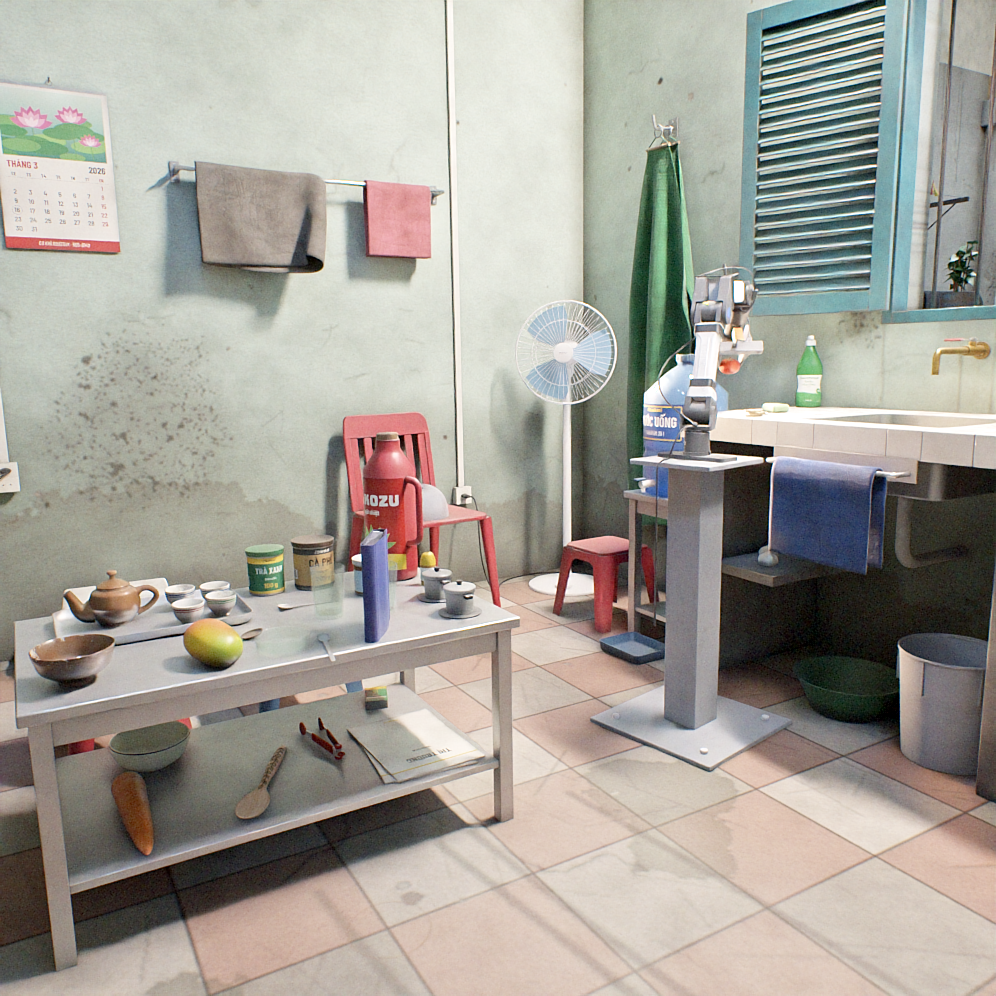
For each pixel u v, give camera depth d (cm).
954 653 206.8
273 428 311.7
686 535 208.8
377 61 312.3
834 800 181.9
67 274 271.2
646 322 327.9
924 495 190.9
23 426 270.9
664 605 286.1
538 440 371.7
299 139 302.0
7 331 265.0
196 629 144.4
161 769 172.2
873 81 237.0
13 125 257.4
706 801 182.4
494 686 171.9
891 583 253.0
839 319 259.7
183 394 294.1
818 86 244.8
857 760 199.6
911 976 130.2
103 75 268.6
